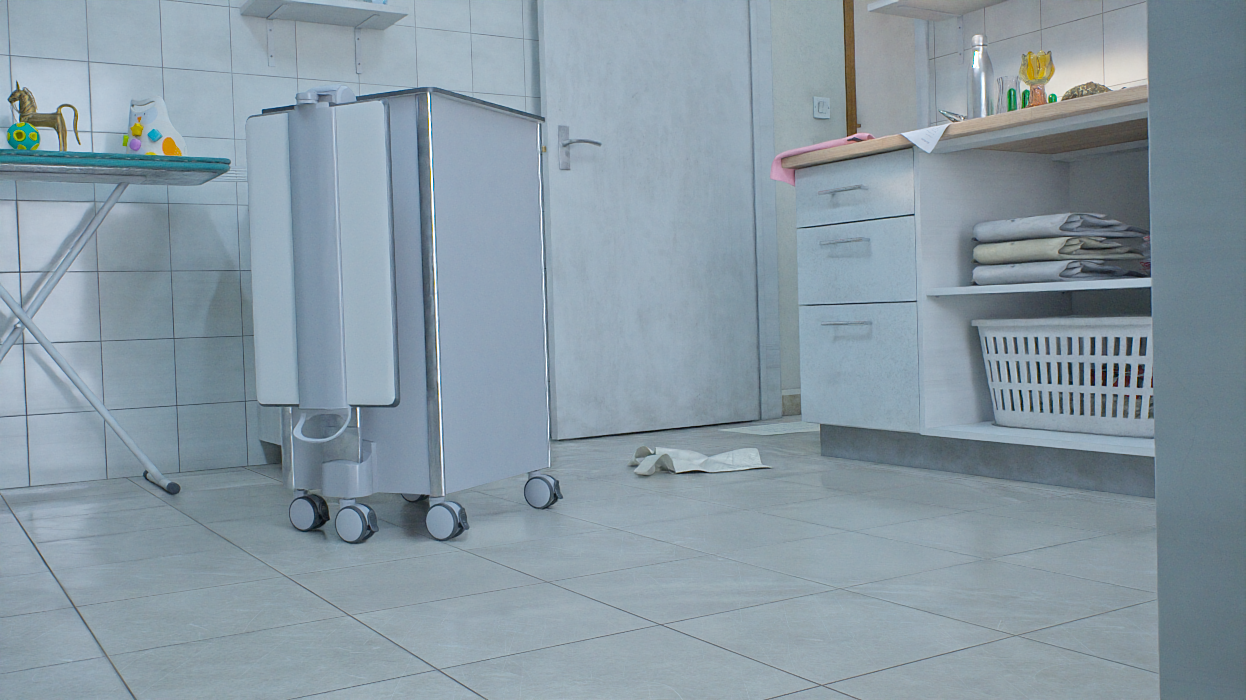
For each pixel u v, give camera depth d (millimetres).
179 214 3472
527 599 1778
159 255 3443
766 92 4552
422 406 2275
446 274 2288
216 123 3526
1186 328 381
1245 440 366
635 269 4162
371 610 1741
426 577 1952
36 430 3274
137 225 3411
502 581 1905
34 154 2850
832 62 4824
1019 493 2615
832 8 4822
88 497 3018
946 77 3621
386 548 2213
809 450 3527
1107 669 1354
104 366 3366
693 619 1632
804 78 4745
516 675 1402
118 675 1454
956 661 1402
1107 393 2637
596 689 1340
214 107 3523
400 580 1936
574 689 1343
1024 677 1335
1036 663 1385
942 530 2216
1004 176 3097
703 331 4334
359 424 2276
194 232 3495
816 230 3265
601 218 4081
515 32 4054
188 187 3485
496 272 2453
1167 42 383
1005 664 1385
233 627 1668
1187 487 383
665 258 4236
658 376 4221
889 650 1456
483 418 2399
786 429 4152
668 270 4243
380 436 2322
